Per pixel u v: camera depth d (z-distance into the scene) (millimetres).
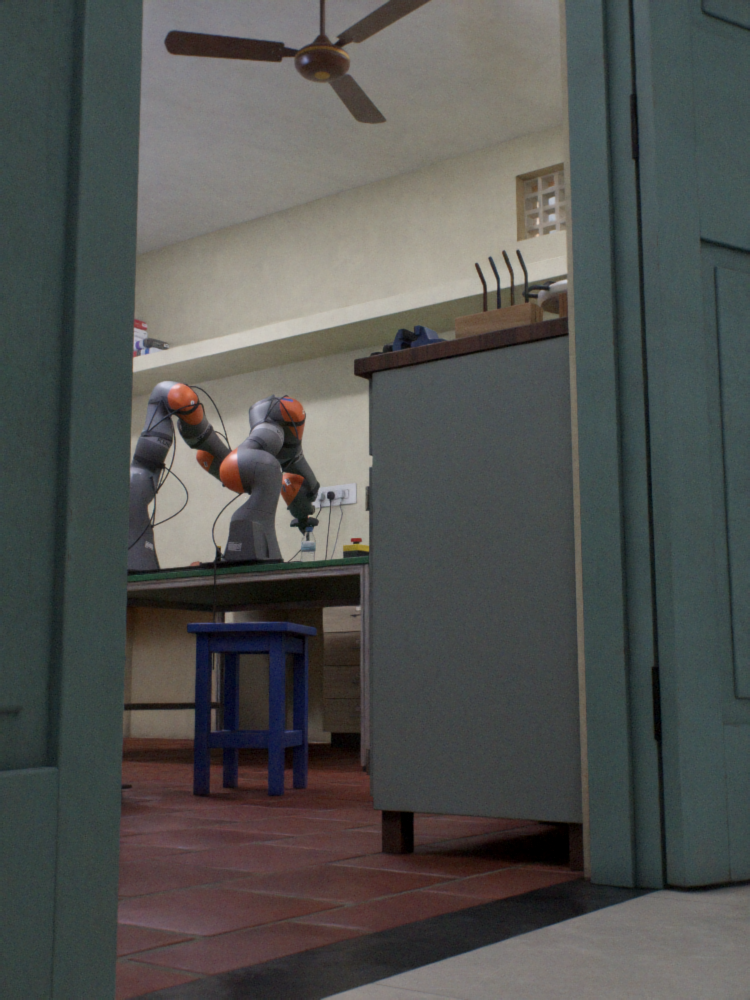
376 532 2130
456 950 1274
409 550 2084
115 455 874
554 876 1785
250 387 7119
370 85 5676
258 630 3237
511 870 1845
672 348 1748
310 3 4998
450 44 5318
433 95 5773
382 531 2123
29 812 749
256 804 2942
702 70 1862
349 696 5930
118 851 852
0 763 738
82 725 813
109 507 862
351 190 6841
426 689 2029
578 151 1865
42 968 755
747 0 1944
